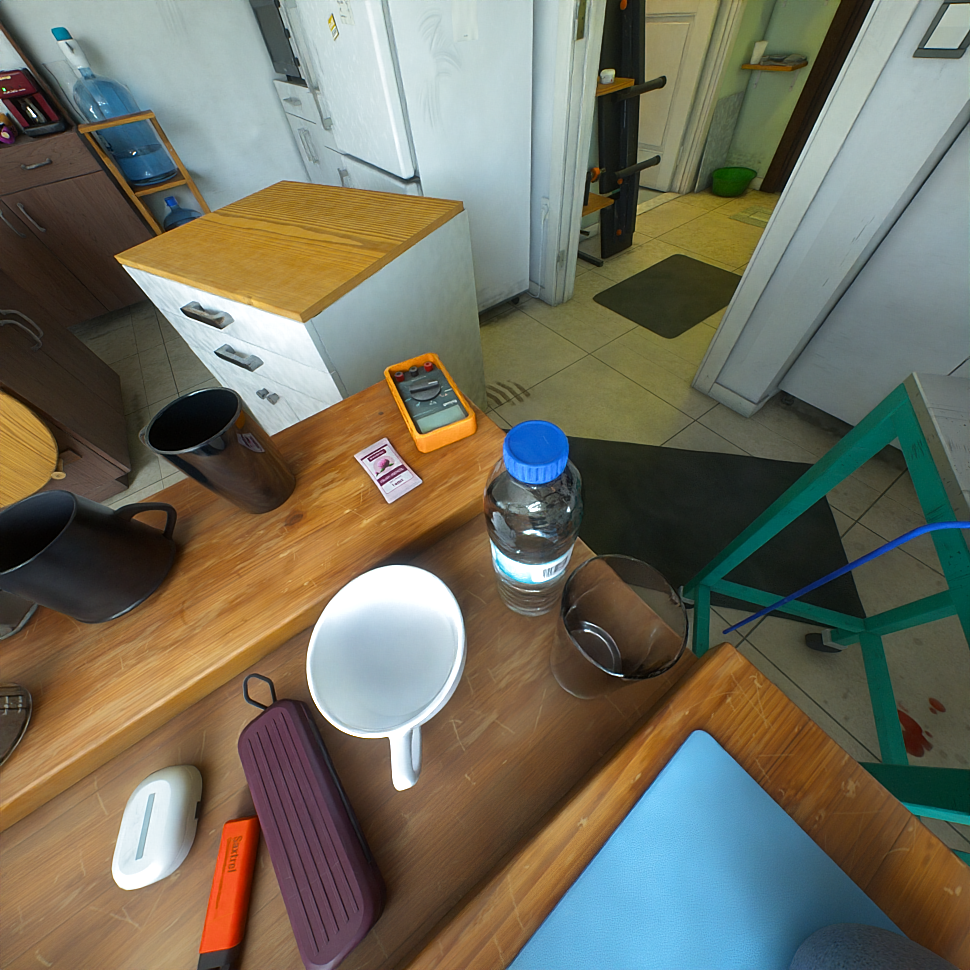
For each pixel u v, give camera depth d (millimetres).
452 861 244
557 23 1303
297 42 1410
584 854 216
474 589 350
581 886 206
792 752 234
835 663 965
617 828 220
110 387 1770
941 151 847
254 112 2403
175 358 2118
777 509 636
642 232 2506
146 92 2115
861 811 216
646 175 2897
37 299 2106
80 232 2042
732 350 1393
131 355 2181
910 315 1042
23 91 1742
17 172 1808
